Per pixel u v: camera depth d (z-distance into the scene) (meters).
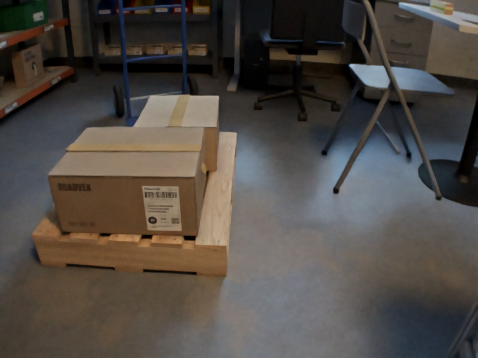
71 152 1.149
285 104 2.519
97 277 1.139
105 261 1.147
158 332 0.974
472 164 1.605
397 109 2.523
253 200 1.529
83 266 1.178
